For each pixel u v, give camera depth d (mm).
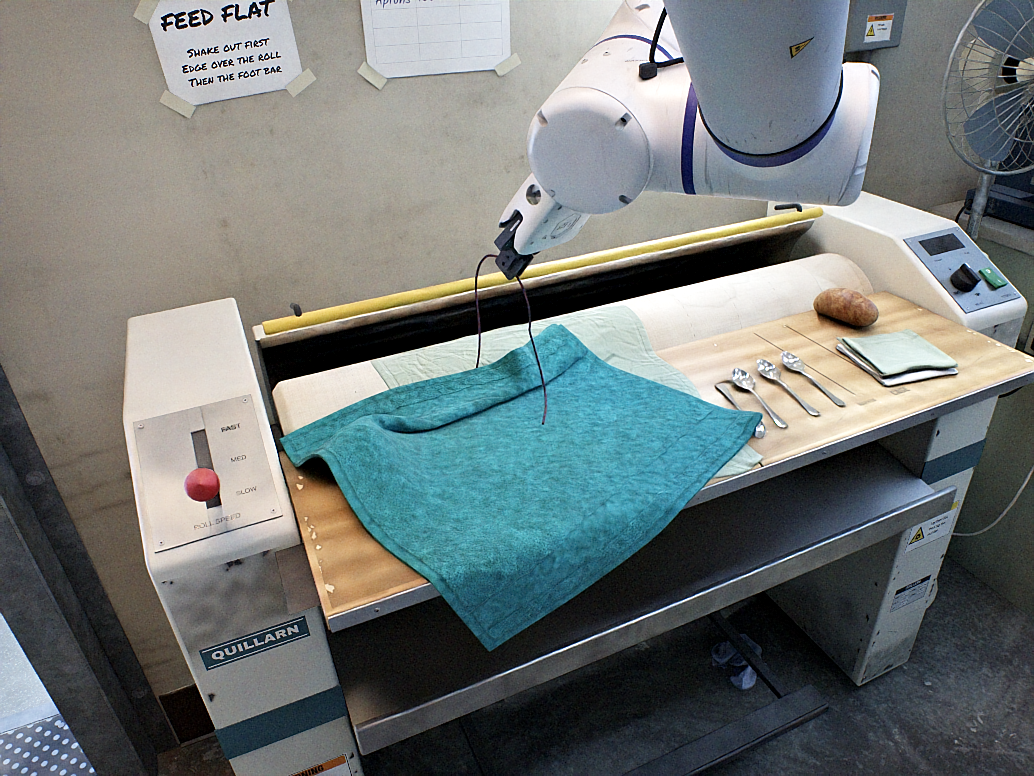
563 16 1220
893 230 1251
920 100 1628
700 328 1149
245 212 1157
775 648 1755
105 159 1044
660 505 811
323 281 1260
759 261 1417
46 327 1112
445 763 1541
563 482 847
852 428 921
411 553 758
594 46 615
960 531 1928
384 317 1100
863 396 983
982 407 1279
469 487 844
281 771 972
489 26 1178
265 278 1217
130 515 1309
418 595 729
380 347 1169
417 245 1301
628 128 527
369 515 796
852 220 1305
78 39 967
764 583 1110
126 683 1462
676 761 1352
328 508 833
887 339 1085
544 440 920
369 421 879
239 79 1067
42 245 1060
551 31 1223
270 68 1077
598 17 1245
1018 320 1202
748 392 1005
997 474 1786
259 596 827
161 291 1159
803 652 1740
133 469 809
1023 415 1686
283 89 1099
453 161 1258
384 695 969
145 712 1514
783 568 1113
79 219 1065
